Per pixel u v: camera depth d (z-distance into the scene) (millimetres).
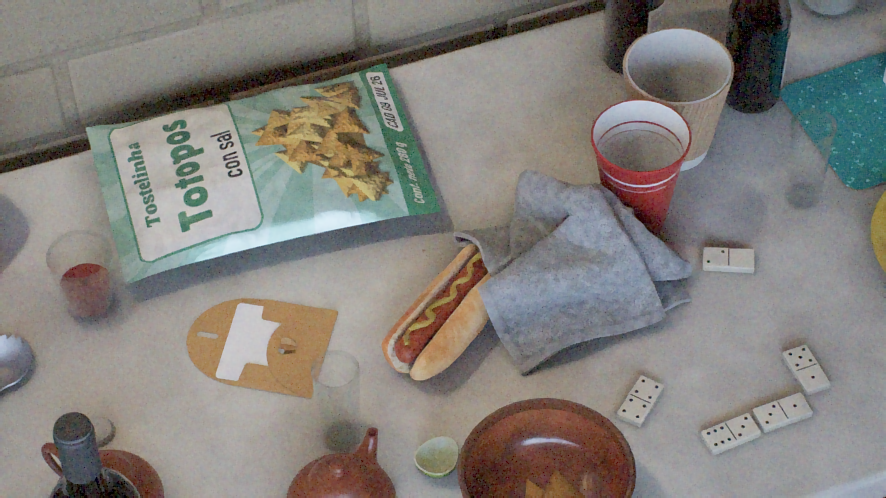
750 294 2101
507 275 2037
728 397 2028
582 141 2225
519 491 1957
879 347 2060
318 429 2014
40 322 2096
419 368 2006
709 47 2163
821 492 1964
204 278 2125
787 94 2256
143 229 2111
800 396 2017
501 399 2031
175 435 2013
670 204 2172
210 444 2006
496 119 2246
